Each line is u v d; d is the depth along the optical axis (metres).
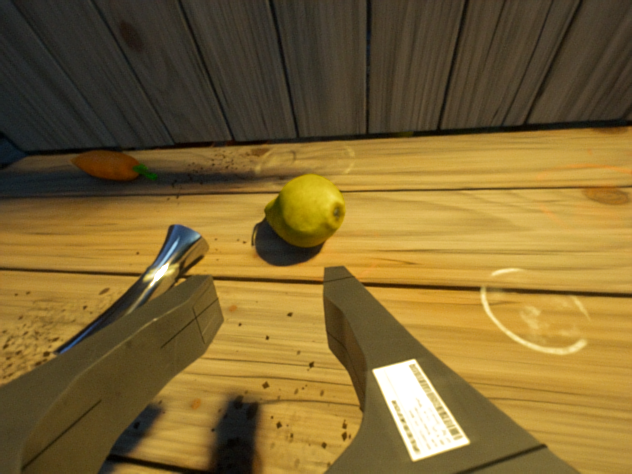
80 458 0.062
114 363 0.072
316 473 0.135
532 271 0.202
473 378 0.157
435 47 0.295
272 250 0.249
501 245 0.222
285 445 0.145
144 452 0.150
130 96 0.382
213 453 0.146
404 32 0.288
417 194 0.282
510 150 0.320
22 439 0.050
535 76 0.304
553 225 0.231
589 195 0.252
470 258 0.217
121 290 0.236
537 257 0.210
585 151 0.301
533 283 0.195
